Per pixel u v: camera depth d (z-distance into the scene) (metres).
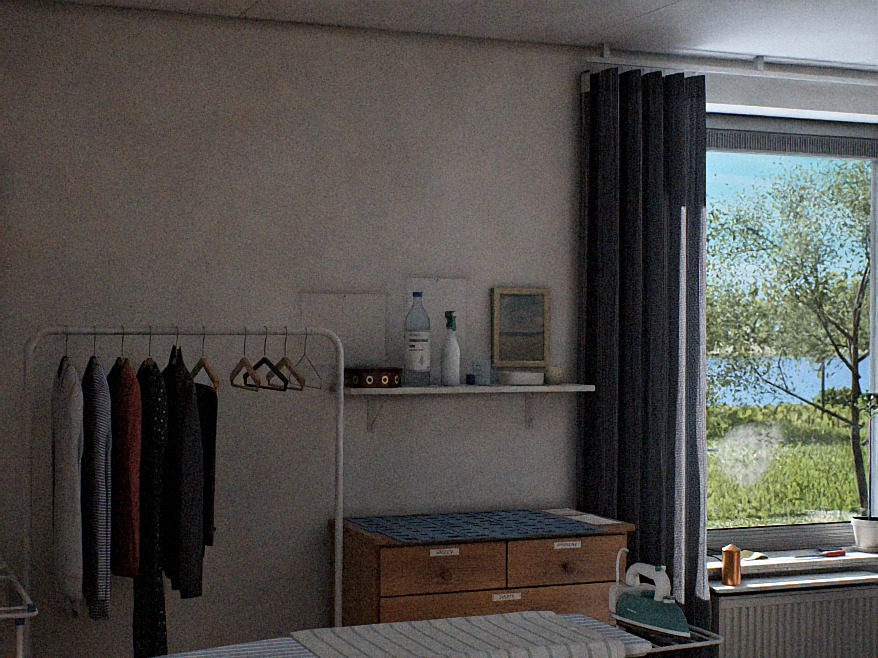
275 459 4.919
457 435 5.167
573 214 5.332
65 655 4.665
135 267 4.737
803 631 5.558
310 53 4.952
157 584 4.244
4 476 4.589
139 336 4.744
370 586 4.598
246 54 4.868
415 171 5.098
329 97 4.978
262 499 4.903
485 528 4.744
